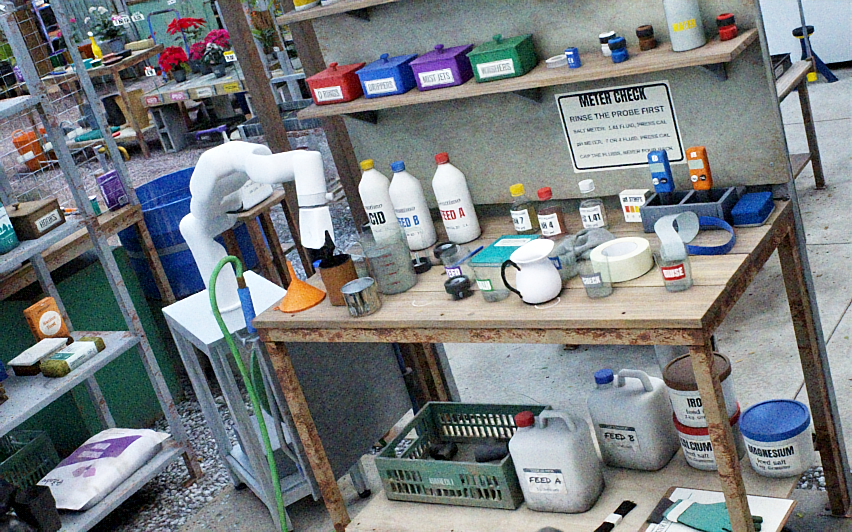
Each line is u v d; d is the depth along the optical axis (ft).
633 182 9.693
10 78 51.251
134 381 15.571
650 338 7.926
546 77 9.024
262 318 9.936
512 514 10.045
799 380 12.125
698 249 8.383
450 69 9.596
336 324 9.440
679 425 9.768
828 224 15.472
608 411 10.000
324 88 10.371
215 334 11.503
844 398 11.581
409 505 10.647
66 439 15.336
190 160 30.405
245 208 15.350
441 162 10.046
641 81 9.254
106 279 15.261
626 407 9.869
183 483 13.906
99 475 13.121
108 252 13.005
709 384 7.861
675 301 7.974
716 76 8.784
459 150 10.469
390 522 10.476
